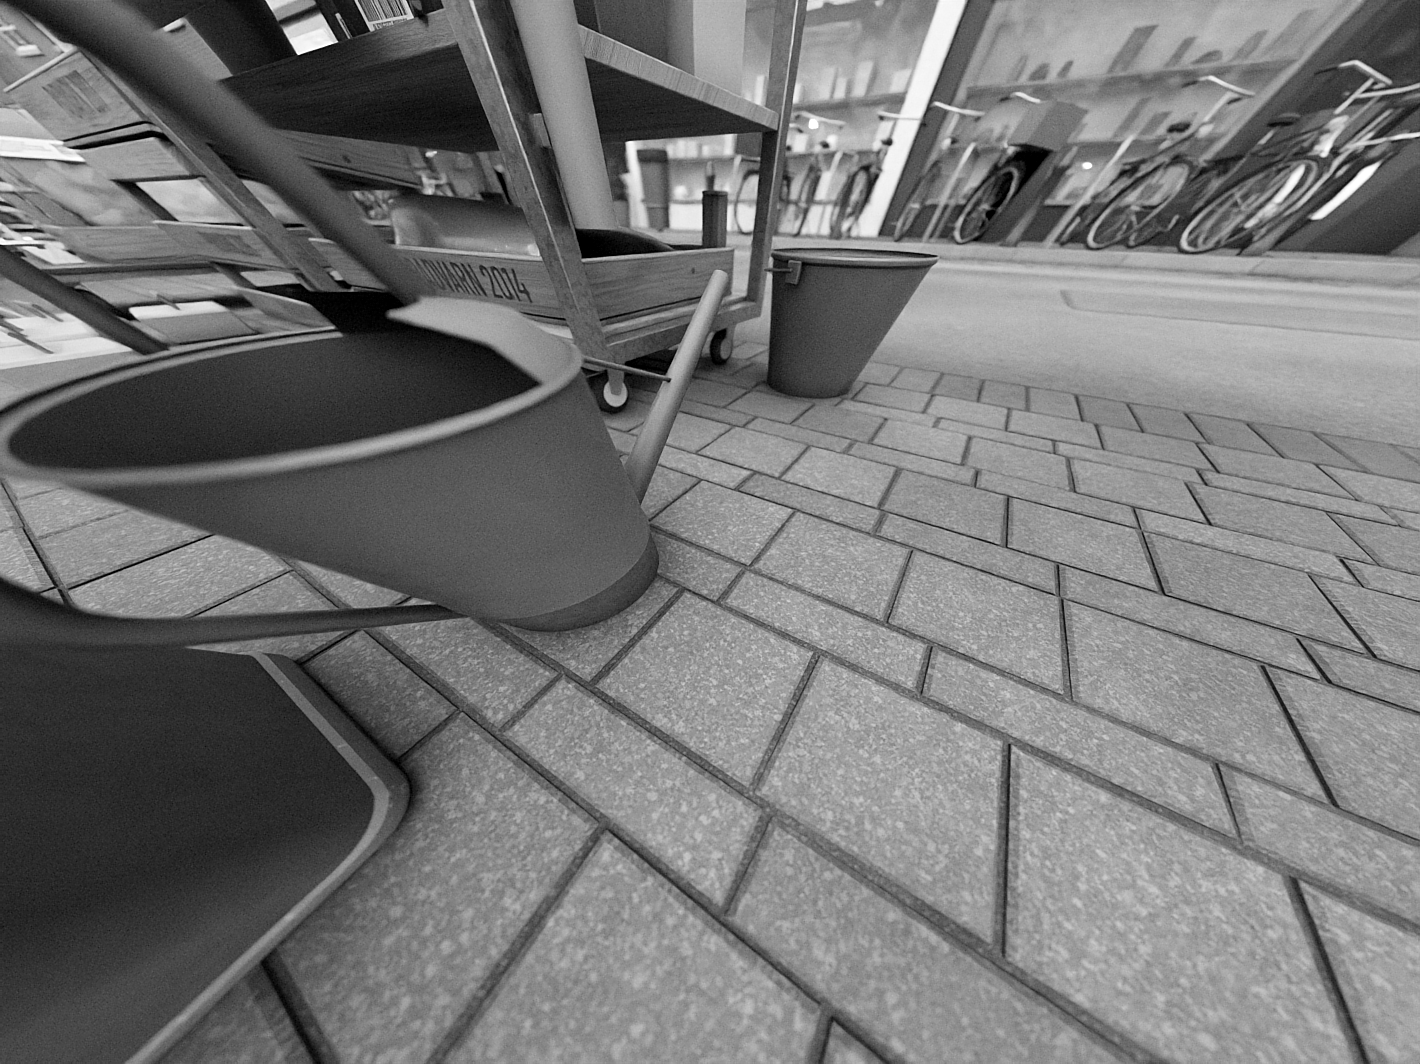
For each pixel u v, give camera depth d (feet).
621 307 1.631
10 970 0.264
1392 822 0.671
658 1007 0.500
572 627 0.916
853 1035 0.492
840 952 0.541
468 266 1.548
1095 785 0.712
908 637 0.960
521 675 0.860
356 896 0.579
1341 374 2.781
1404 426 2.050
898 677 0.873
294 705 0.698
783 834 0.646
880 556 1.187
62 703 0.450
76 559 1.109
